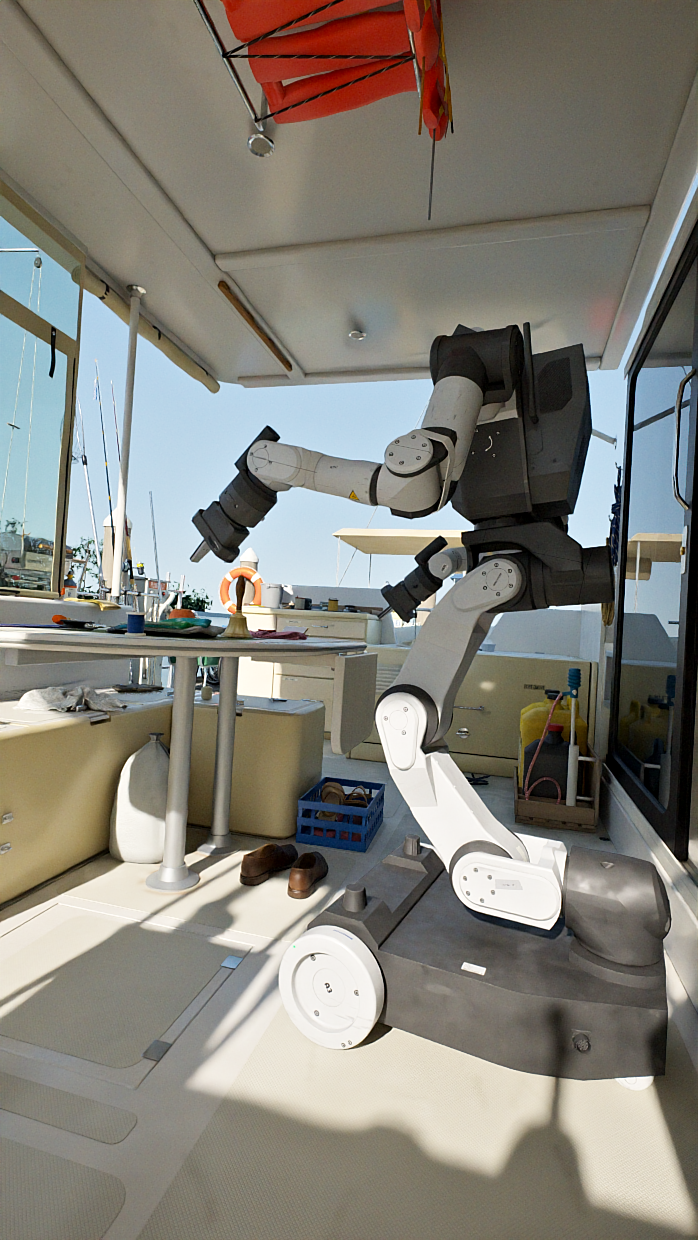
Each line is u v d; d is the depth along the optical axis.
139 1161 0.854
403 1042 1.131
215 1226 0.768
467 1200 0.824
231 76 1.484
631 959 1.087
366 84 1.498
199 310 2.905
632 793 2.093
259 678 4.173
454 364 1.047
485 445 1.189
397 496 0.979
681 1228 0.802
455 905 1.333
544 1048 1.012
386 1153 0.890
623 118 1.700
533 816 2.472
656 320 2.131
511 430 1.165
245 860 1.766
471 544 1.251
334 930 1.131
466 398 1.014
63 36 1.557
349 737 1.673
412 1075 1.049
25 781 1.595
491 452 1.186
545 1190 0.845
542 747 2.575
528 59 1.544
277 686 4.136
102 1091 0.975
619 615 2.576
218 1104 0.963
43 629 1.302
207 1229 0.763
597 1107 1.002
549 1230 0.789
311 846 2.101
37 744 1.629
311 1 1.298
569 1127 0.957
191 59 1.600
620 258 2.321
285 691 4.120
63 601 2.328
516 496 1.181
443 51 1.220
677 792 1.562
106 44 1.572
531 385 1.137
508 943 1.182
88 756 1.832
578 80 1.593
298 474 1.029
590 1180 0.865
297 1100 0.979
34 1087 0.973
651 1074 0.995
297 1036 1.130
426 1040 1.140
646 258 2.264
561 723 2.680
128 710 2.025
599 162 1.862
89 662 2.478
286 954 1.141
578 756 2.478
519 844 1.278
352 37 1.382
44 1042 1.075
